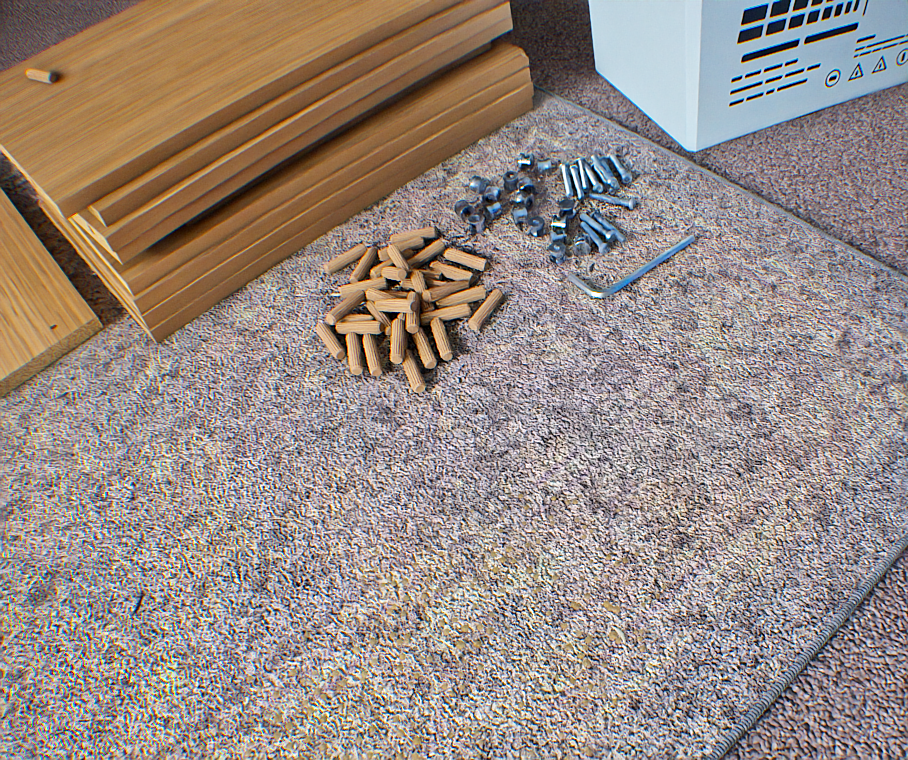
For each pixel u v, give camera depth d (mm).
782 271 658
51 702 477
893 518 518
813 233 683
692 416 577
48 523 558
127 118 627
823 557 505
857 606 492
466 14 733
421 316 639
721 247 679
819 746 444
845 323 620
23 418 622
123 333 671
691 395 588
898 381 583
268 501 557
